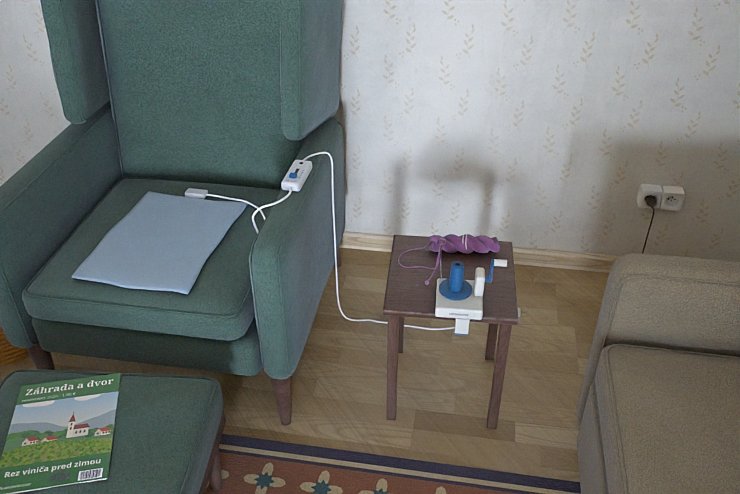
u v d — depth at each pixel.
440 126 2.270
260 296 1.615
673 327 1.557
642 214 2.332
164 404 1.517
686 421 1.388
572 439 1.896
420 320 2.279
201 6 1.929
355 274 2.473
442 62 2.146
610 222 2.369
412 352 2.163
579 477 1.800
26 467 1.388
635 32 2.002
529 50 2.082
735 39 1.969
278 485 1.780
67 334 1.815
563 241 2.443
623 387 1.475
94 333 1.796
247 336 1.753
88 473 1.376
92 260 1.789
